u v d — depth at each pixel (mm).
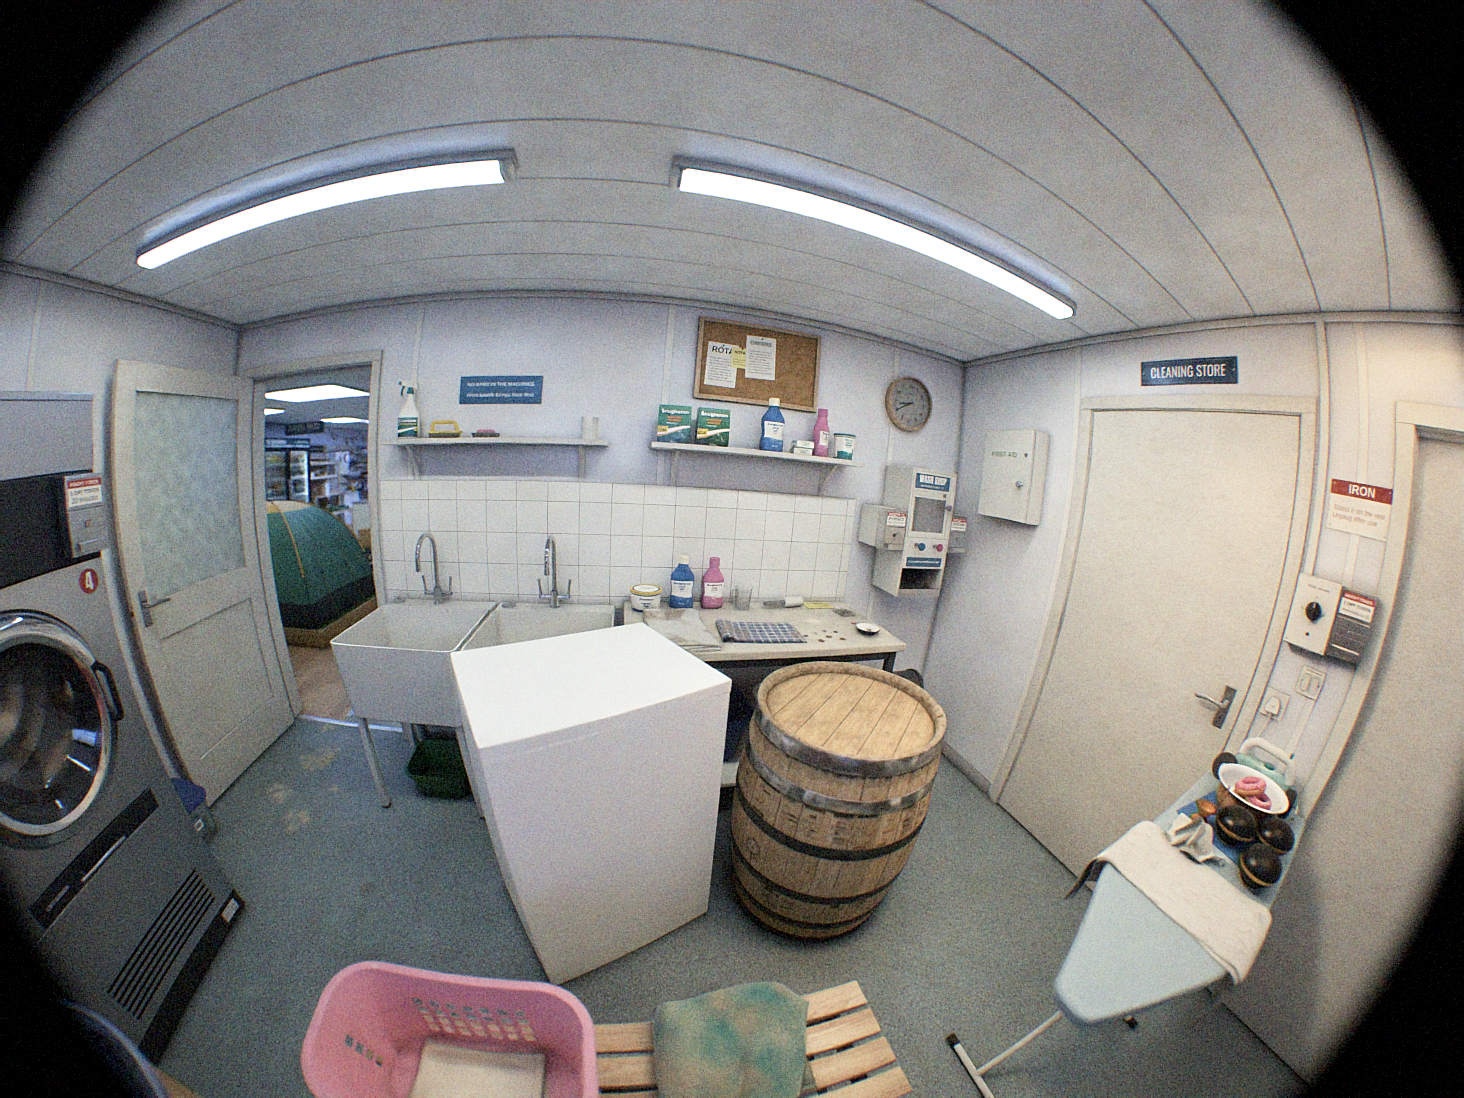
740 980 1019
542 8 316
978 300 1355
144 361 717
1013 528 1906
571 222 1100
